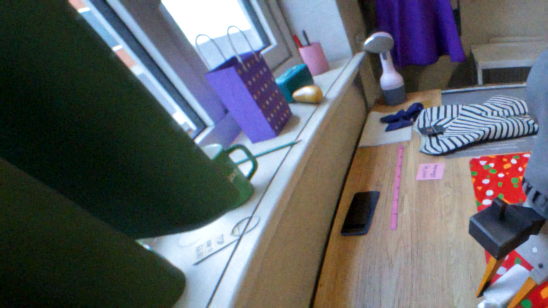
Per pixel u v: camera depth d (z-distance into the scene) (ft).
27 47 0.269
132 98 0.389
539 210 0.915
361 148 2.792
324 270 1.850
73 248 0.310
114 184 0.443
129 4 1.140
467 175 2.369
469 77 6.101
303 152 1.719
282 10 2.578
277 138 1.879
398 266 1.835
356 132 3.163
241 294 1.076
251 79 1.609
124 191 0.461
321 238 2.145
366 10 3.666
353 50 3.154
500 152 2.556
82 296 0.334
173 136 0.468
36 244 0.273
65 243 0.301
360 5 3.501
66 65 0.305
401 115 2.981
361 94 3.414
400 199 2.237
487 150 2.587
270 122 1.810
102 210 0.493
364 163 2.608
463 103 3.279
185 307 1.012
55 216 0.292
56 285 0.304
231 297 1.036
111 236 0.367
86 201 0.467
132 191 0.465
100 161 0.400
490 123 2.836
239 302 1.058
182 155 0.491
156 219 0.537
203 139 1.655
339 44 2.980
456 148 2.639
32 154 0.362
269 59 2.451
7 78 0.274
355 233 2.011
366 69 3.684
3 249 0.249
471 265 1.806
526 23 5.185
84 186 0.434
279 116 1.938
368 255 1.907
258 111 1.695
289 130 1.940
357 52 3.308
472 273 1.769
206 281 1.092
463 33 5.271
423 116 2.962
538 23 5.195
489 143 2.662
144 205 0.499
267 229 1.303
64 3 0.292
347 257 1.908
